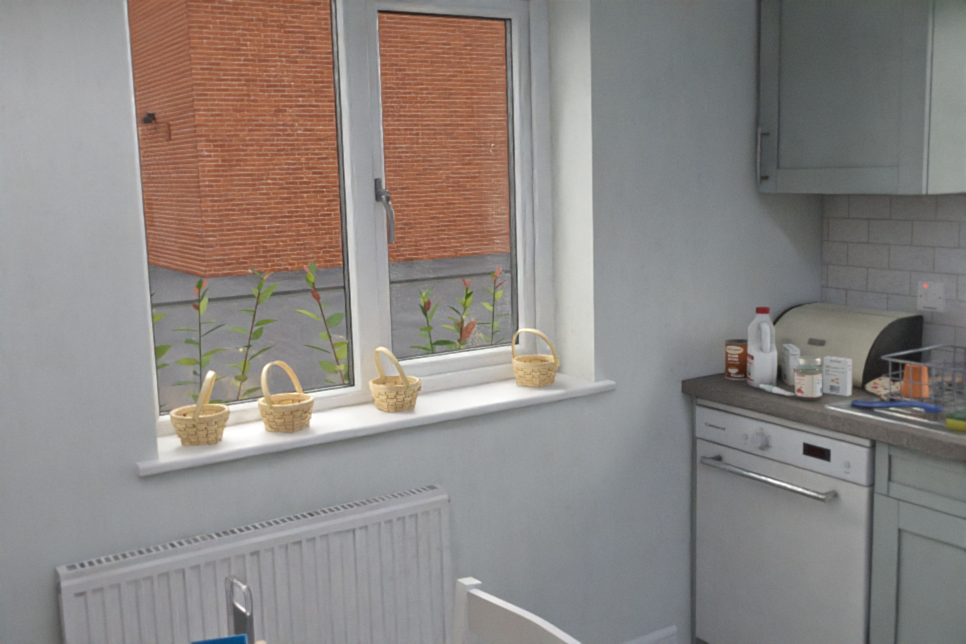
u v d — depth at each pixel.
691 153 2.905
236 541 2.208
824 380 2.768
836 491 2.579
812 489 2.644
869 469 2.495
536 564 2.768
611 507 2.893
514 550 2.721
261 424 2.439
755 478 2.729
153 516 2.179
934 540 2.377
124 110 2.052
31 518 2.044
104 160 2.042
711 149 2.946
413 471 2.521
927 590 2.408
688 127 2.887
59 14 1.967
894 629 2.490
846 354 2.857
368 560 2.389
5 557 2.026
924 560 2.406
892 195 3.016
